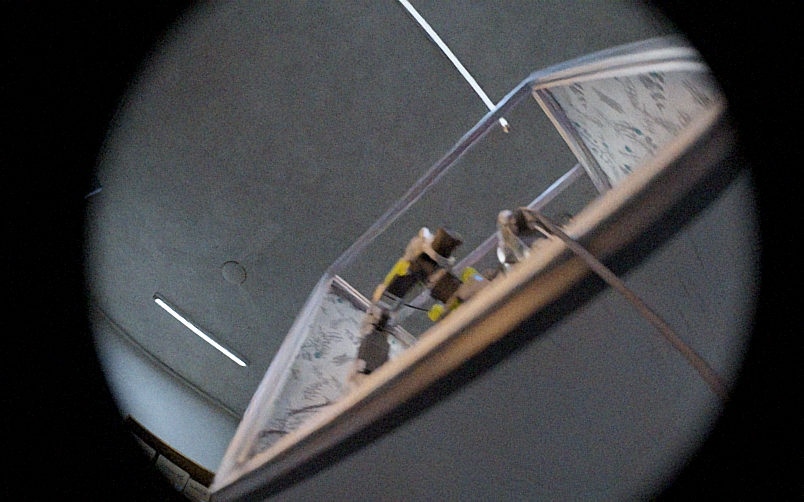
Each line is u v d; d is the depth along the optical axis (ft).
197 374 10.528
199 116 6.780
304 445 1.251
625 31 6.115
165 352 10.071
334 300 4.073
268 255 8.440
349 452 1.125
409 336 4.729
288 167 7.410
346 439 1.086
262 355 10.069
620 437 1.329
